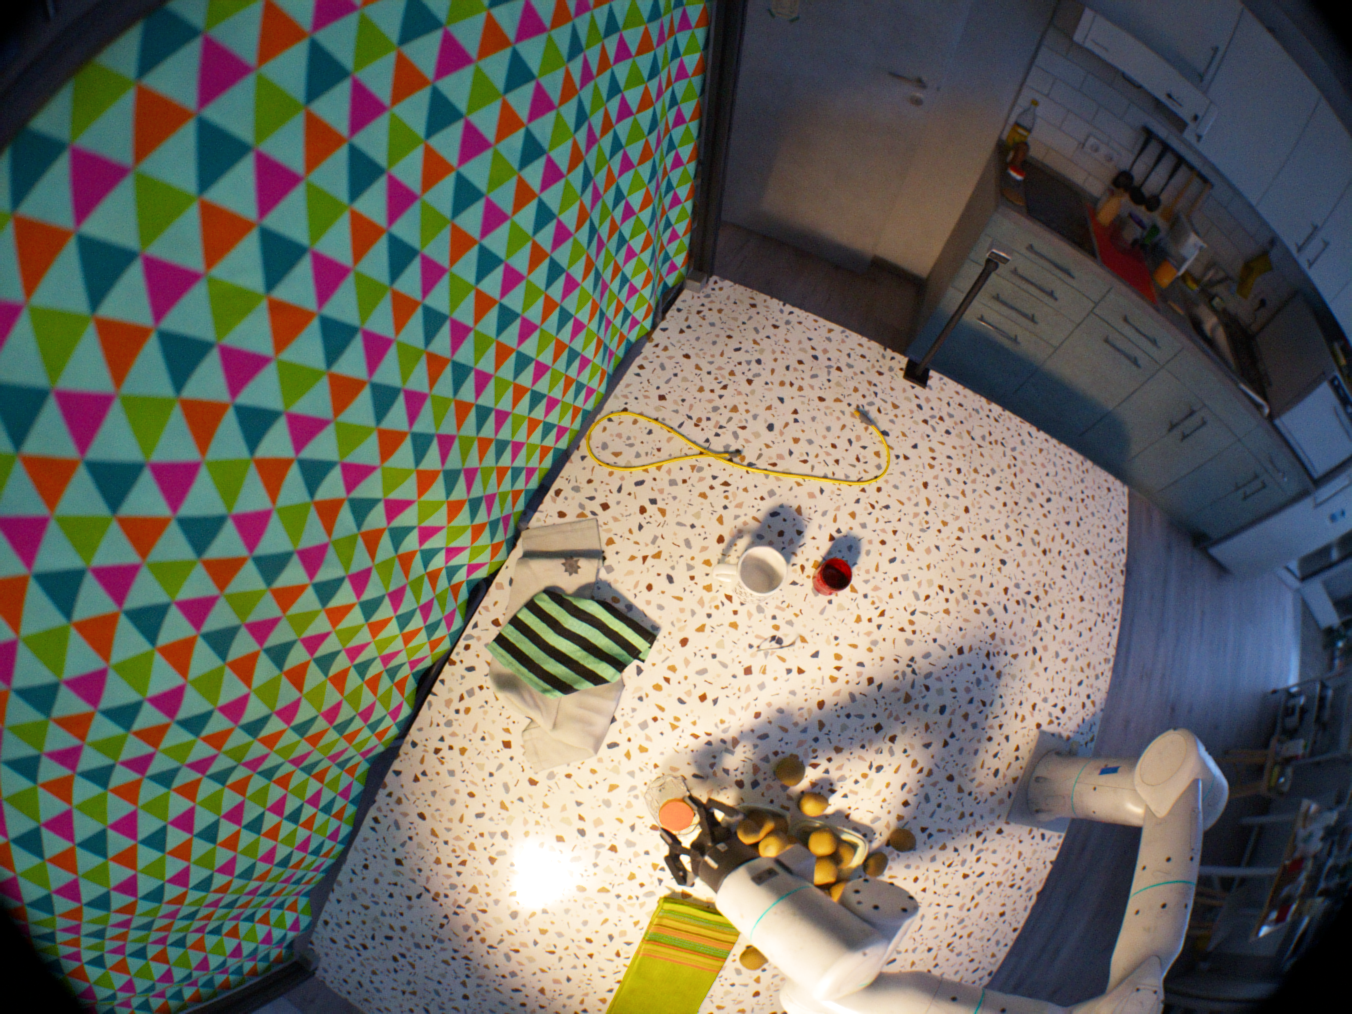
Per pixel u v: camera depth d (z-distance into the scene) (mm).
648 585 860
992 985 895
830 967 288
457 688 767
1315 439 763
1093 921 943
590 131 534
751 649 818
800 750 745
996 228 1280
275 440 334
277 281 261
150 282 171
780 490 942
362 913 553
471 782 699
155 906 164
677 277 1137
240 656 348
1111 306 1208
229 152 174
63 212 86
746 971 560
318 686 482
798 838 677
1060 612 843
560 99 435
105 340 151
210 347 238
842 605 853
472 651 796
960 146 1526
